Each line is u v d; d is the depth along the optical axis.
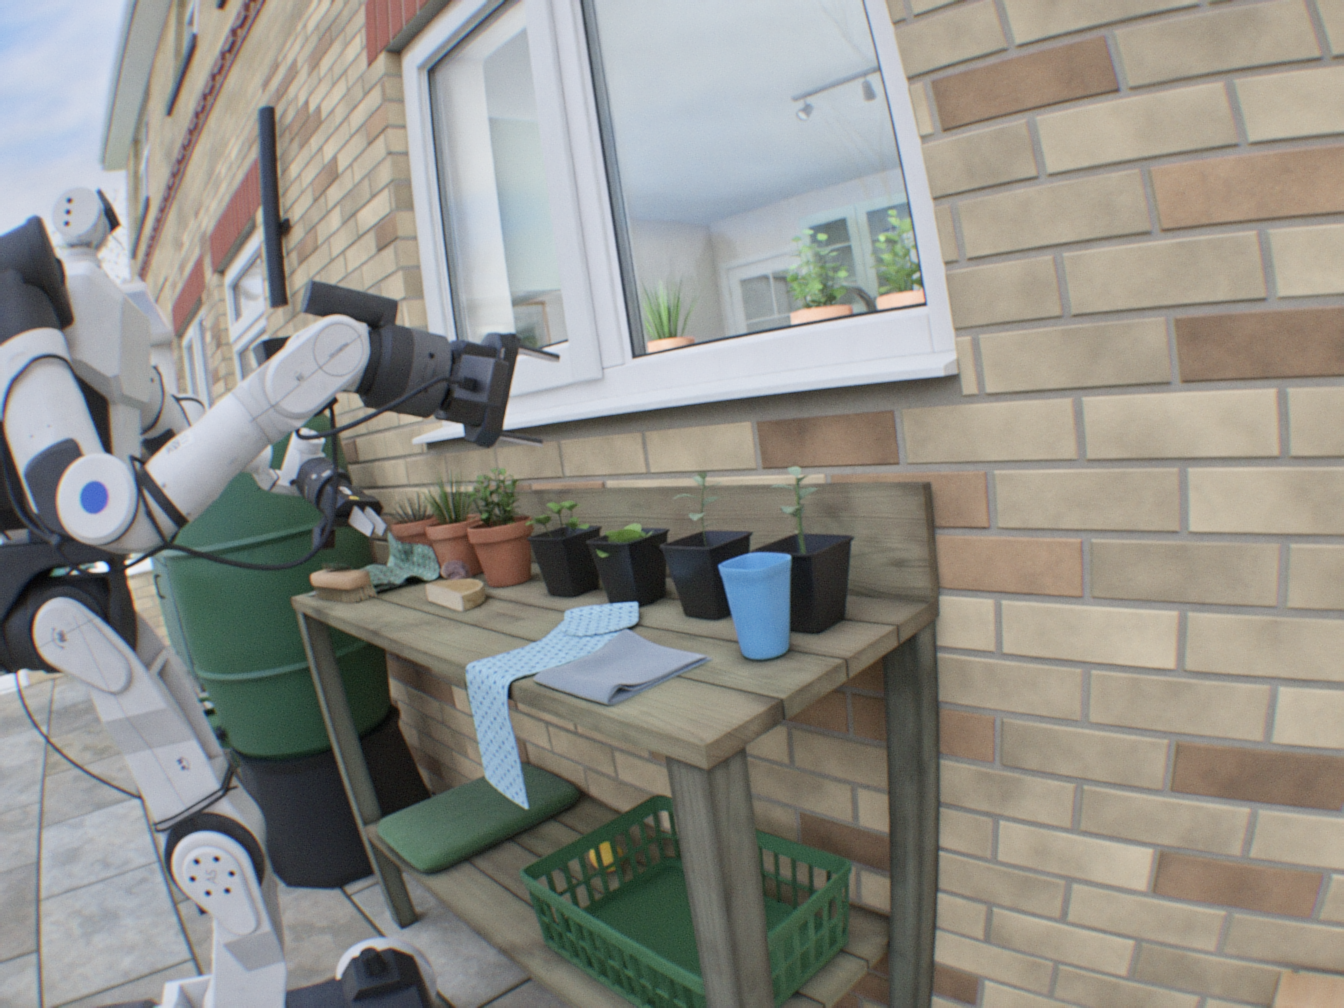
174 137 3.926
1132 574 0.699
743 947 0.655
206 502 0.613
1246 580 0.604
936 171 0.762
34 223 0.523
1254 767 0.611
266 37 2.293
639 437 1.212
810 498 0.966
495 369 0.689
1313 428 0.527
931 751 0.895
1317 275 0.493
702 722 0.649
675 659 0.800
